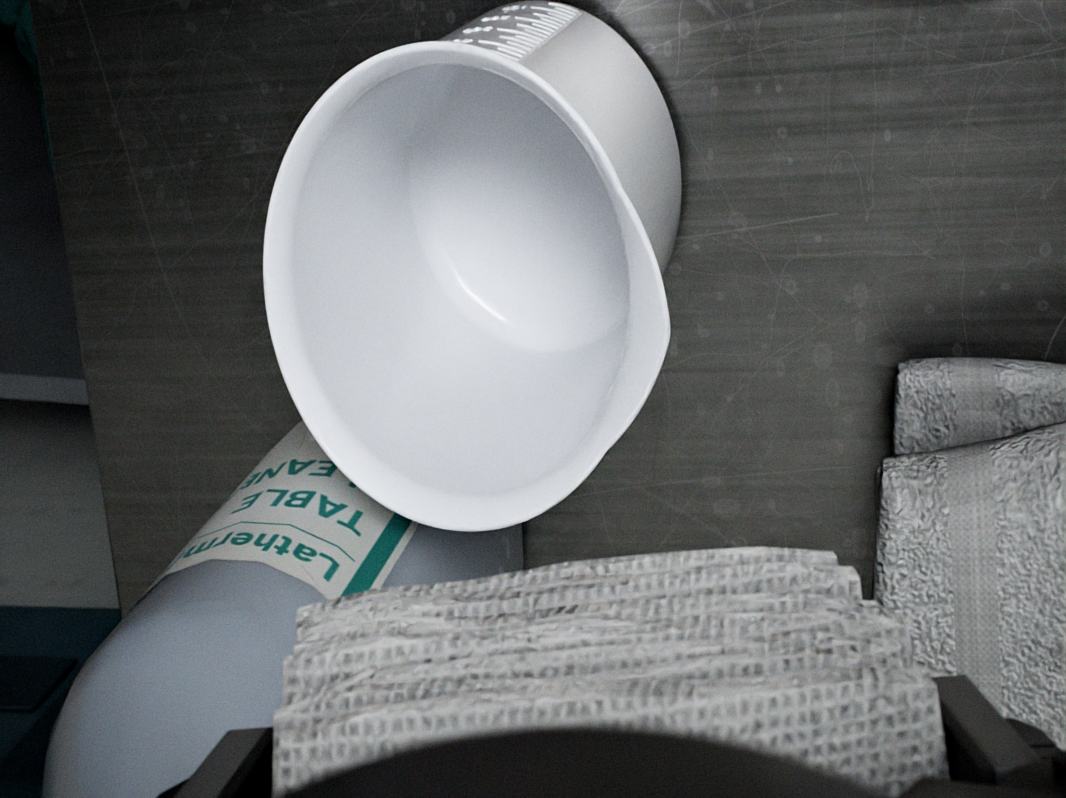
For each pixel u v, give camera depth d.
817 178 0.429
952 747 0.159
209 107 0.466
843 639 0.167
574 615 0.176
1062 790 0.137
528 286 0.454
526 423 0.406
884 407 0.442
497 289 0.456
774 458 0.454
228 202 0.473
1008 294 0.425
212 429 0.496
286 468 0.411
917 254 0.428
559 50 0.374
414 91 0.426
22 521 0.924
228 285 0.481
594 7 0.430
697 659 0.164
